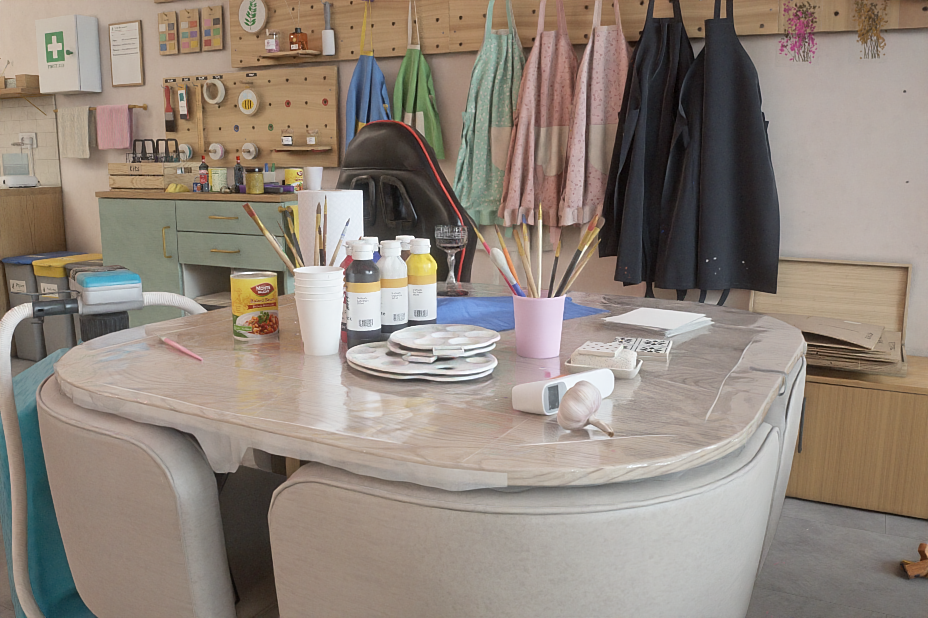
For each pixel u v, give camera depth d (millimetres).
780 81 2725
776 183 2786
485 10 3126
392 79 3405
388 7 3315
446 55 3274
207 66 3852
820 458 2443
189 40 3856
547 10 3014
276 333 1347
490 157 3165
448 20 3204
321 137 3572
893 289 2652
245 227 3323
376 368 1077
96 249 4424
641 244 2900
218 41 3769
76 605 1619
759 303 2844
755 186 2719
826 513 2399
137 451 963
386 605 837
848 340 2271
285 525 885
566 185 2969
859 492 2407
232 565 1143
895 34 2544
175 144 3698
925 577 2015
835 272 2734
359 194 1540
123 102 4147
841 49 2623
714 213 2781
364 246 1217
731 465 870
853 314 2706
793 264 2796
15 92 4230
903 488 2348
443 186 1977
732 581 897
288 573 902
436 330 1239
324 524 855
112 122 4100
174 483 947
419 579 808
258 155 3749
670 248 2857
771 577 2030
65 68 4103
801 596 1937
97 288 1488
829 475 2439
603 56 2859
